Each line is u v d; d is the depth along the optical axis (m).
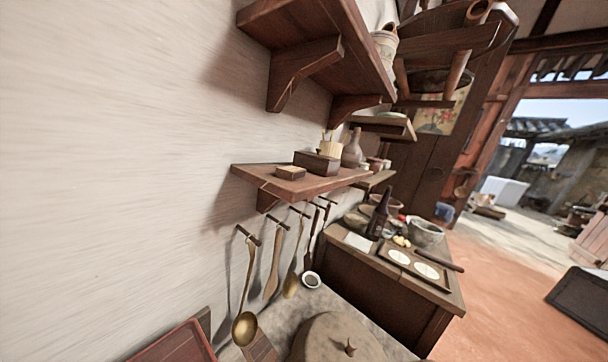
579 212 3.088
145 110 0.236
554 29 1.925
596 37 1.757
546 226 3.912
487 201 3.886
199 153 0.310
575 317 1.344
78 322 0.251
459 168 2.607
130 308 0.301
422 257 0.774
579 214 3.361
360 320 0.716
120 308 0.289
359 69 0.368
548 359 1.022
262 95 0.375
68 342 0.250
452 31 0.502
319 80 0.477
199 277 0.398
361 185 0.735
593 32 1.764
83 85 0.190
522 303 1.433
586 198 5.058
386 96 0.515
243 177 0.337
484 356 0.978
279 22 0.258
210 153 0.326
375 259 0.737
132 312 0.306
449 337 1.051
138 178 0.253
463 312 0.557
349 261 0.839
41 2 0.158
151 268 0.308
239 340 0.490
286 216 0.615
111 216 0.243
